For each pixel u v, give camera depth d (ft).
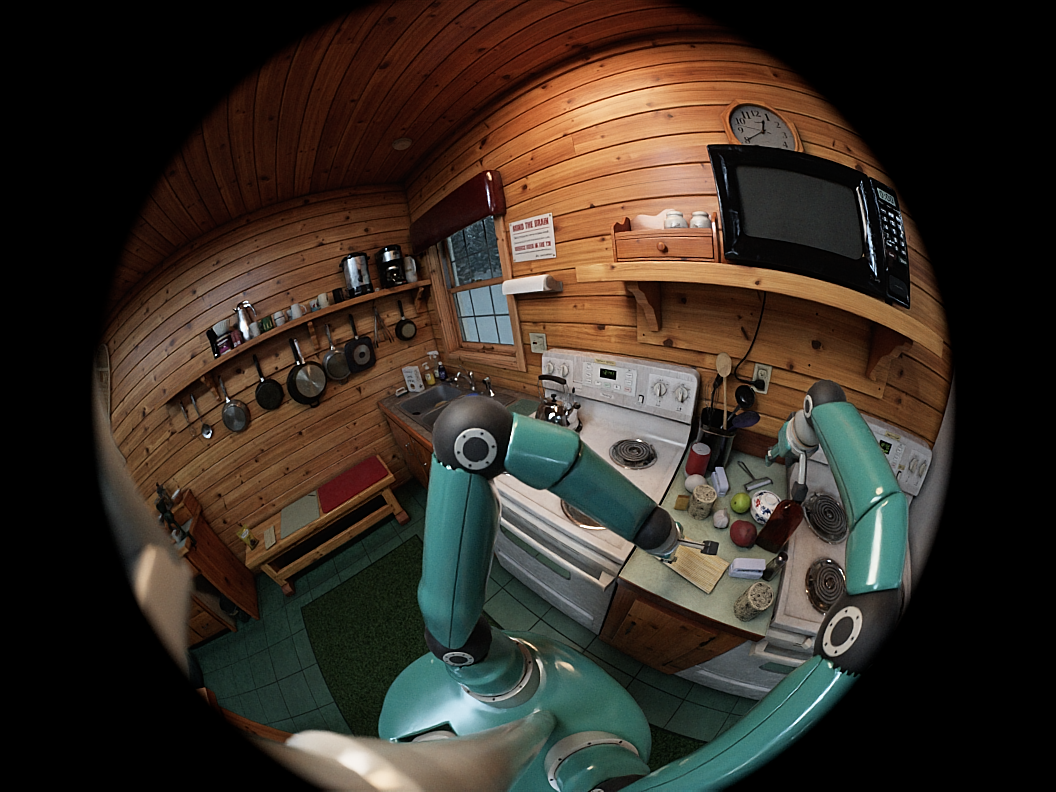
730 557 1.600
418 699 0.883
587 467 0.887
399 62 0.926
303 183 2.912
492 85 1.974
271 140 1.100
